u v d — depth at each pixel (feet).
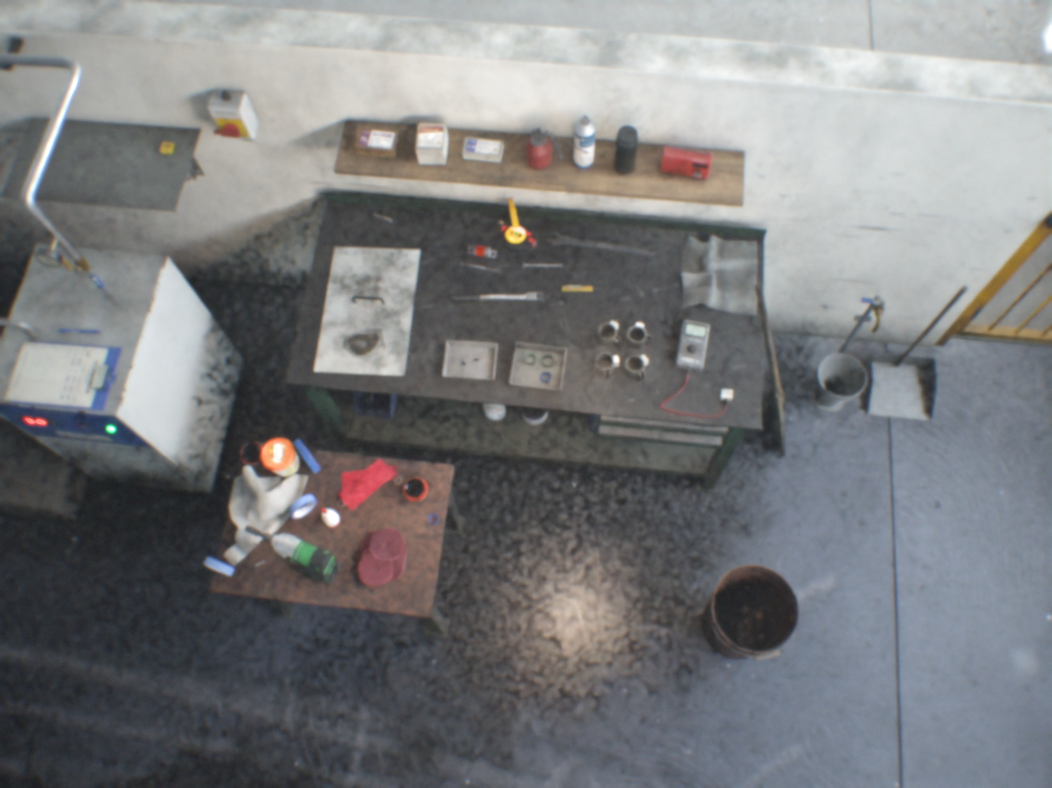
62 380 9.602
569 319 10.255
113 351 9.725
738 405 9.809
